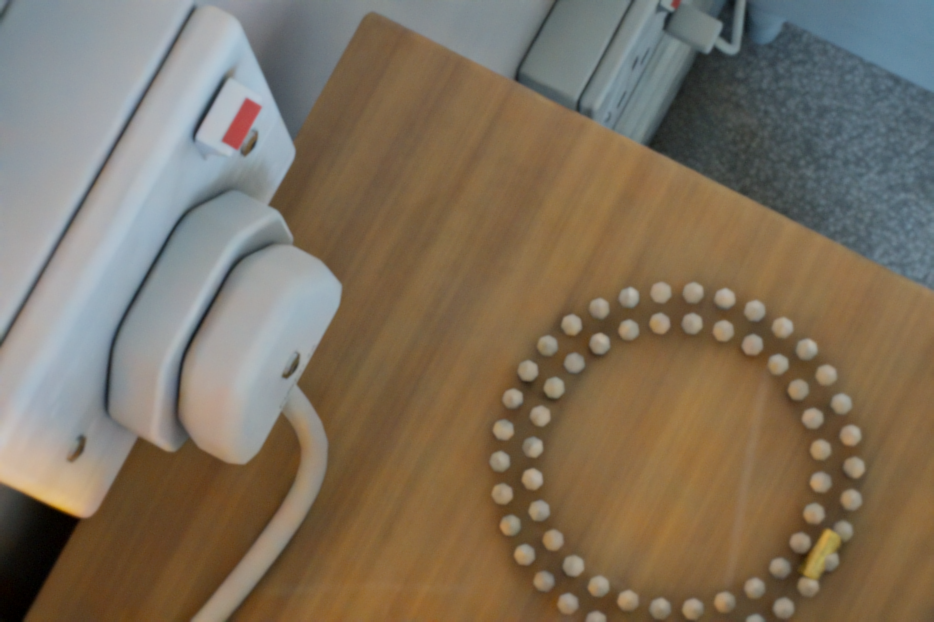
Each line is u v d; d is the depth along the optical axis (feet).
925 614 1.655
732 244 1.711
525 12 2.837
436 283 1.714
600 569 1.670
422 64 1.747
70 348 1.211
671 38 4.489
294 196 1.731
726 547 1.669
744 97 4.847
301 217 1.728
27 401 1.188
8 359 1.186
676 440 1.685
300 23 1.830
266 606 1.674
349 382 1.703
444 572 1.674
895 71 4.486
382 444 1.693
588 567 1.670
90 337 1.237
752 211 1.715
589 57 2.993
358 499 1.686
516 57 2.943
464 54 2.583
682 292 1.706
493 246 1.718
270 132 1.390
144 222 1.226
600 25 3.000
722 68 4.863
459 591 1.671
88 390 1.286
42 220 1.200
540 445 1.670
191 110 1.212
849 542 1.666
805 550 1.649
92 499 1.420
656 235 1.715
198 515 1.689
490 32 2.672
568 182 1.725
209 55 1.214
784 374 1.691
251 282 1.284
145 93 1.218
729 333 1.679
